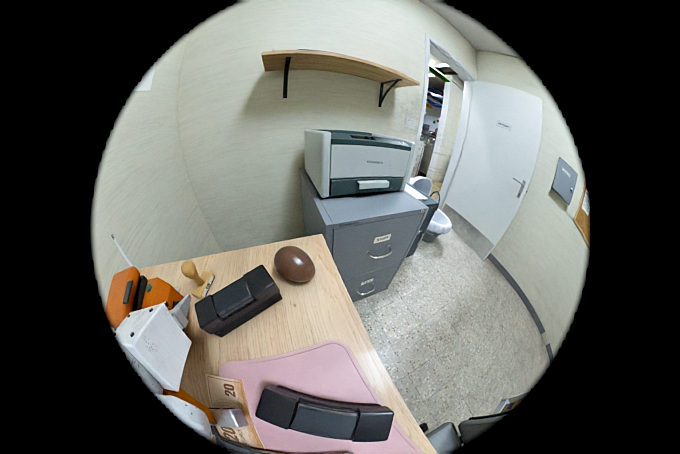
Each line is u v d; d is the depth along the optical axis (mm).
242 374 109
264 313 195
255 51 299
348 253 559
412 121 897
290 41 324
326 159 455
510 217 858
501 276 1037
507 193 853
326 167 473
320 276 264
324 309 215
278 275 256
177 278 194
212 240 871
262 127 641
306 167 755
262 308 190
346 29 320
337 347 167
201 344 119
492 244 1108
